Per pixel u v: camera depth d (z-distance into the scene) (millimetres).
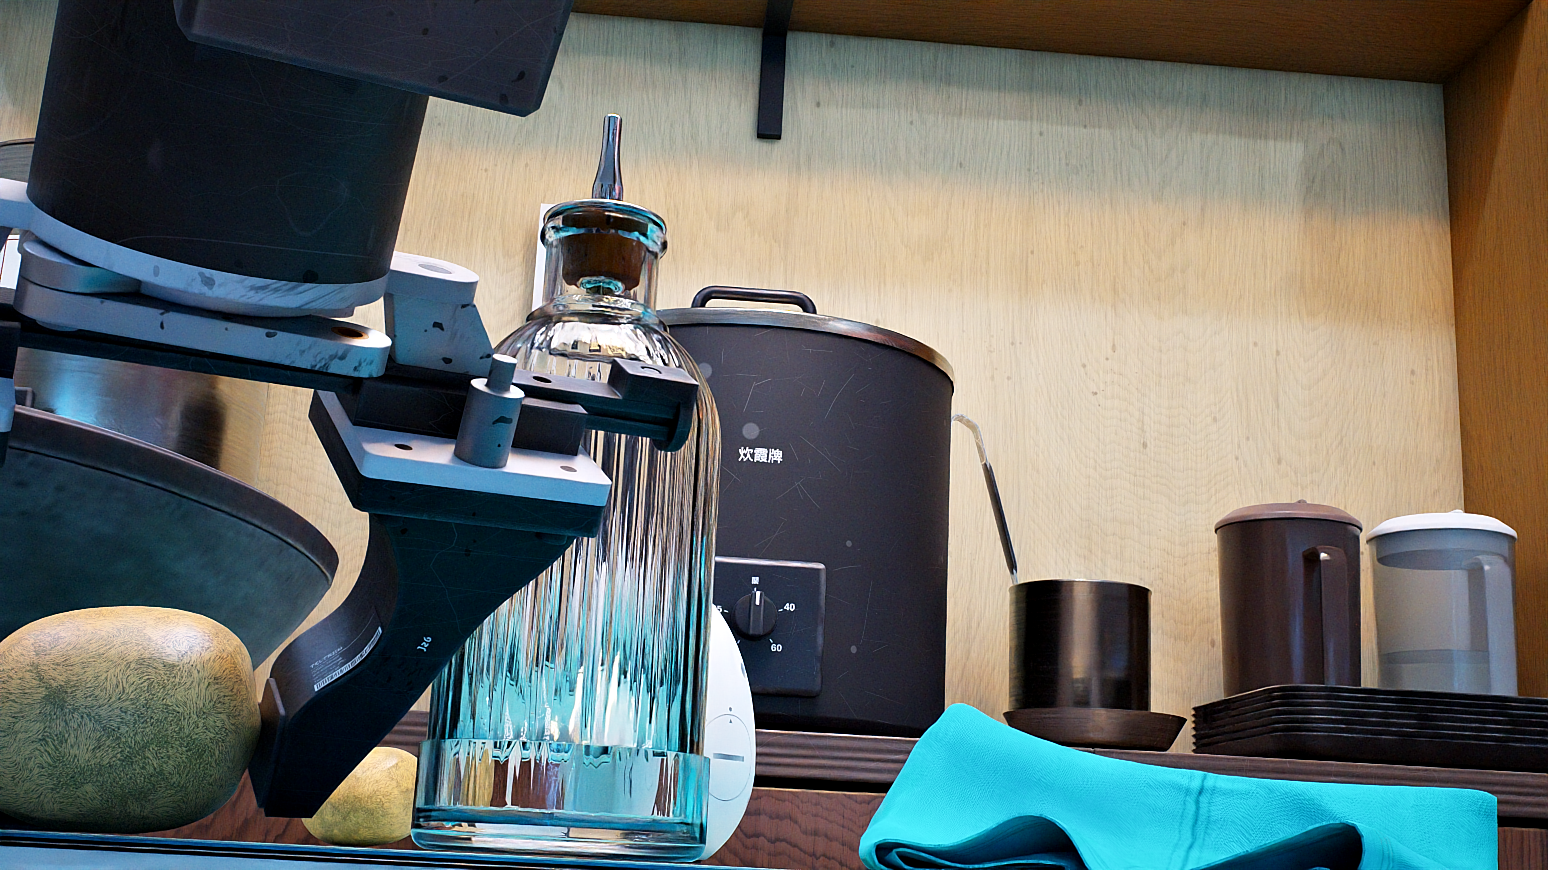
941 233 1723
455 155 1702
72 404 1310
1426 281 1752
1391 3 1648
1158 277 1730
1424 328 1740
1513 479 1604
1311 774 1134
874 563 1257
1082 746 1194
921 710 1276
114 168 247
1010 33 1744
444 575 299
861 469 1266
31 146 1359
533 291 1675
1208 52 1763
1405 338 1736
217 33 189
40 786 279
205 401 1371
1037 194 1741
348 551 1601
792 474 1243
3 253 1340
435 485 282
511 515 289
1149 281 1728
